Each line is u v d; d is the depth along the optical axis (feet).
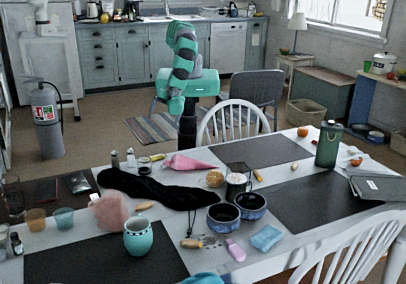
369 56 12.947
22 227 4.128
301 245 3.944
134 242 3.602
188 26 5.156
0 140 9.302
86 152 11.007
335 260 3.807
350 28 13.721
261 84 10.004
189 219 4.298
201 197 4.592
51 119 10.120
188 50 4.687
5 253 3.670
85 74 15.180
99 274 3.515
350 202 4.678
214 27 16.759
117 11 15.966
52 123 10.179
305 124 12.659
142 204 4.430
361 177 4.826
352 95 13.137
